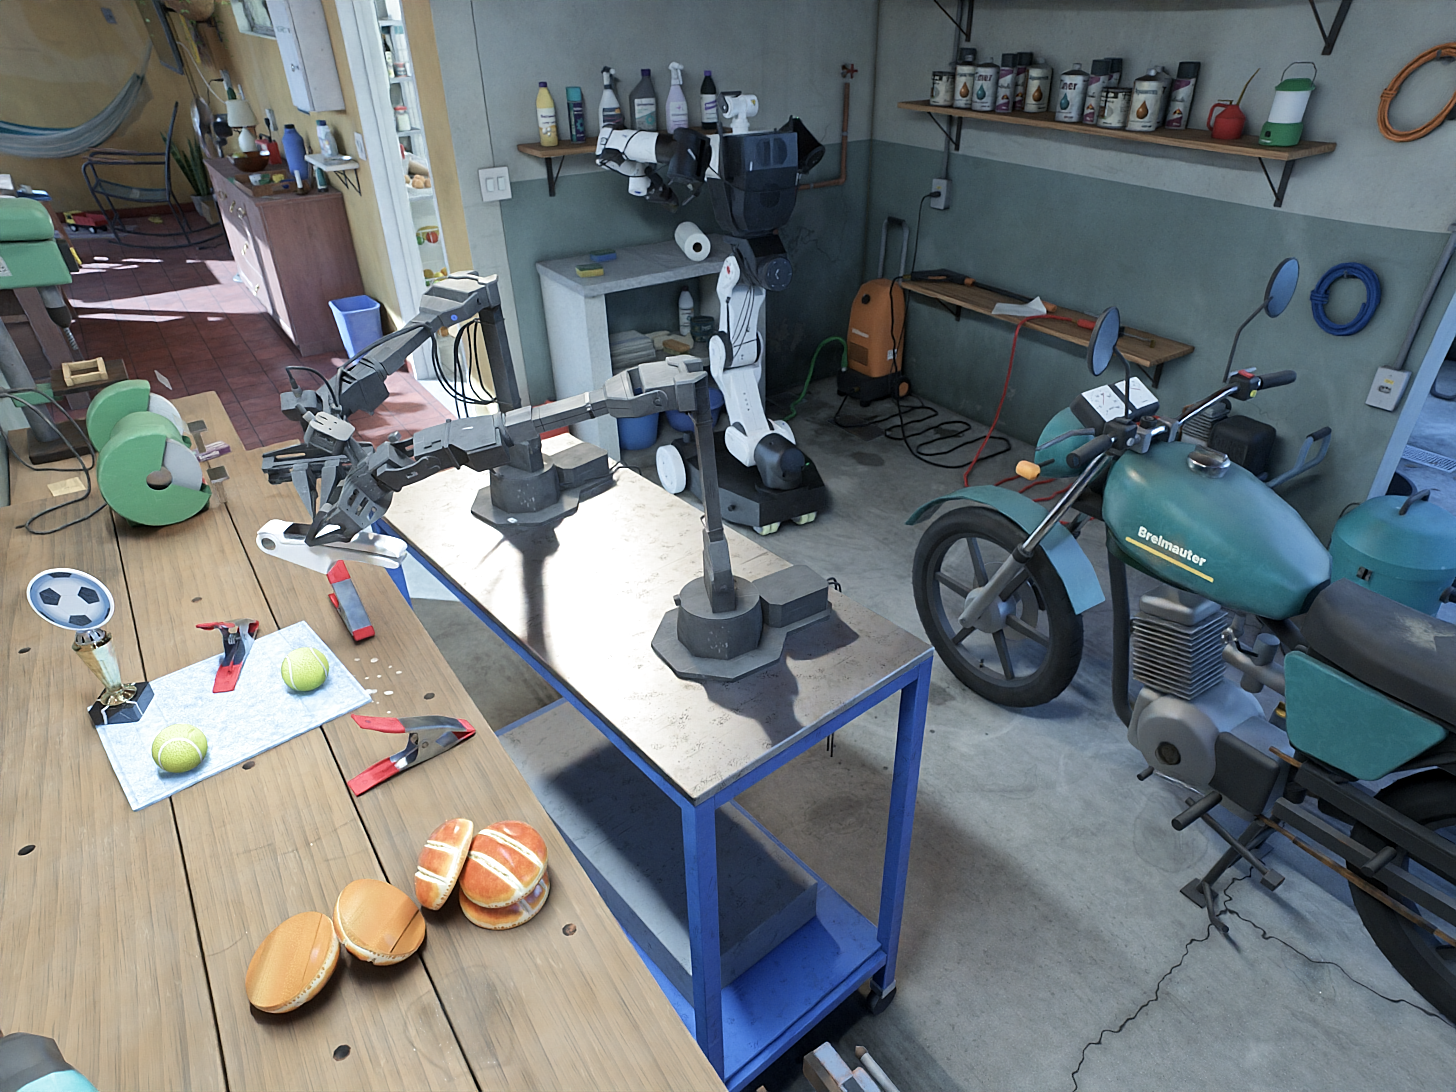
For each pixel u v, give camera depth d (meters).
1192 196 3.238
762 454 3.445
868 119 4.384
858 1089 0.761
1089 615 3.072
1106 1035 1.852
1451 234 2.673
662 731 1.254
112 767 1.262
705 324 4.099
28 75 7.910
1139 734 2.153
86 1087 0.691
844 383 4.647
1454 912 1.688
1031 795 2.399
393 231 4.578
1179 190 3.270
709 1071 0.901
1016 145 3.776
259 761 1.270
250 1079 0.900
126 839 1.155
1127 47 3.262
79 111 8.120
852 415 4.518
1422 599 2.729
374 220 4.663
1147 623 2.090
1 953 1.031
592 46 3.524
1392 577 2.716
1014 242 3.935
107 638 1.285
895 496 3.801
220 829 1.167
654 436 4.099
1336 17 2.746
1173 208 3.309
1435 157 2.656
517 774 1.241
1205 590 1.859
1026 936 2.048
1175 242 3.344
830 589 1.544
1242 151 2.805
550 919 1.049
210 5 5.209
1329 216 2.898
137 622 1.551
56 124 8.084
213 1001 0.971
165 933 1.039
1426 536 2.663
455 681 1.409
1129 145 3.372
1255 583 1.784
